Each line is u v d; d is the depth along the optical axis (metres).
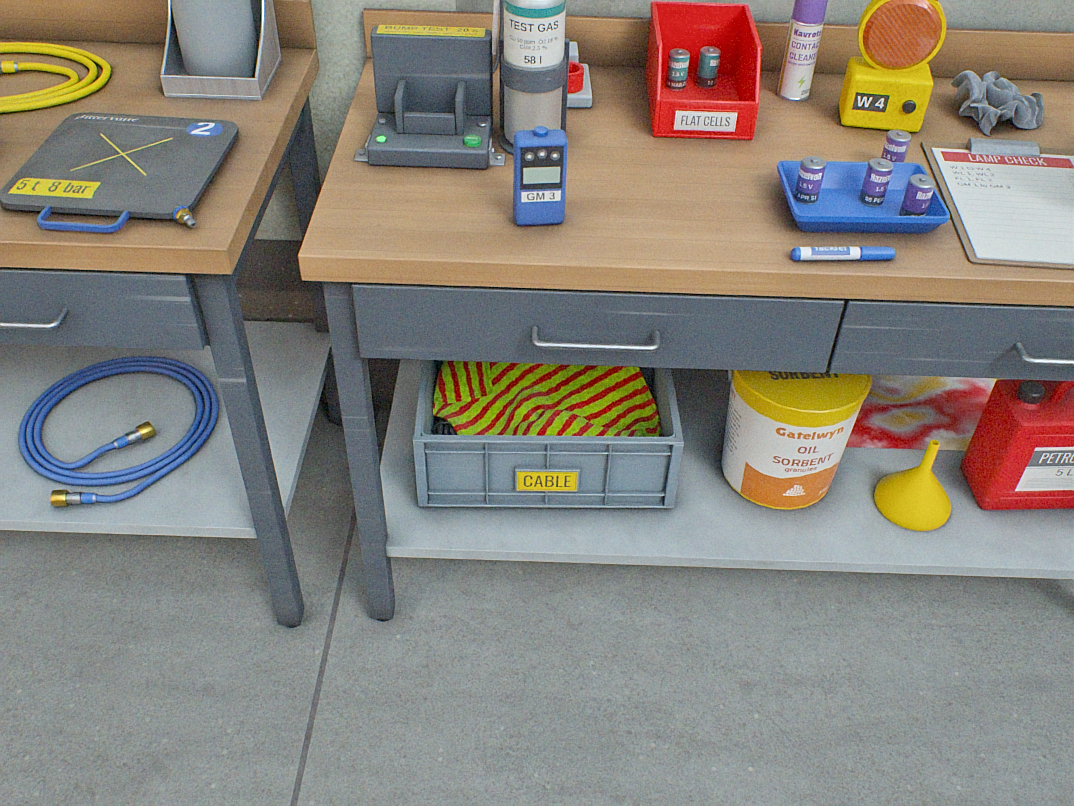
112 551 1.948
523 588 1.908
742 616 1.873
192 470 1.753
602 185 1.437
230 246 1.278
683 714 1.722
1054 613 1.895
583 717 1.713
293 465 1.767
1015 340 1.361
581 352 1.391
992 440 1.761
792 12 1.578
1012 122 1.610
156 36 1.691
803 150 1.526
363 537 1.685
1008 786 1.641
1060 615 1.892
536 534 1.745
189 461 1.768
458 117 1.451
